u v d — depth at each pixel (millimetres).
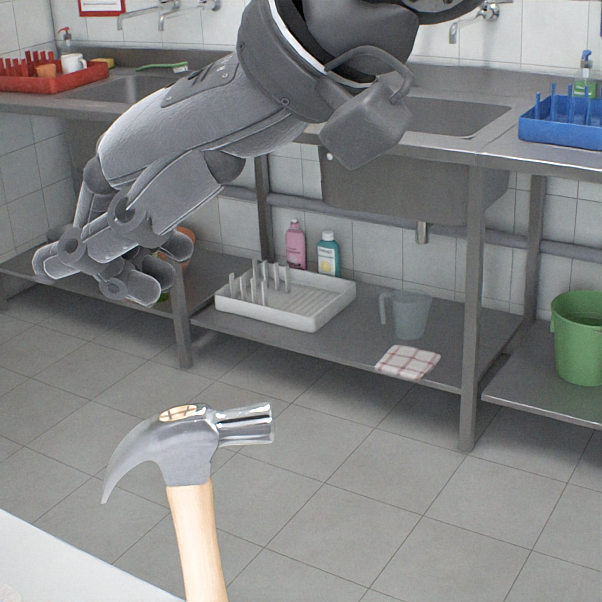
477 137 2138
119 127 389
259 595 1980
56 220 3703
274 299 2965
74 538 2186
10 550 912
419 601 1934
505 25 2466
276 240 3277
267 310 2798
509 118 2298
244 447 2526
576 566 1995
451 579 1991
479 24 2508
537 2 2385
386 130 269
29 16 3332
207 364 2977
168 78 3063
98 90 3030
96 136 2836
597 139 1994
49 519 2259
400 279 3044
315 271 3237
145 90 3142
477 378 2356
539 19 2404
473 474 2349
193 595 603
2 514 969
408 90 270
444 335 2684
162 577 2047
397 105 275
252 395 2783
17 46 3316
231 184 3284
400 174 2278
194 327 3232
